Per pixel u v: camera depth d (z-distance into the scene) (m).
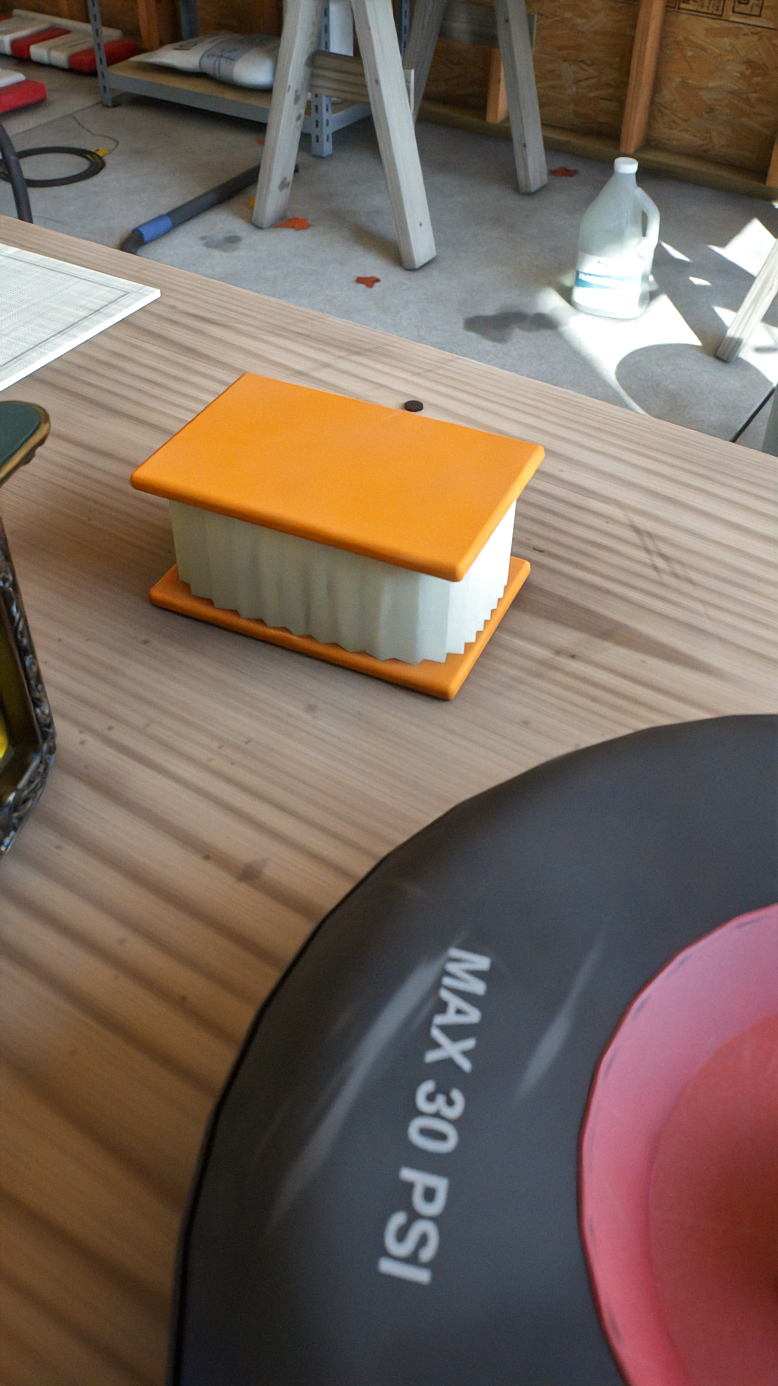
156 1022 0.263
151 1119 0.246
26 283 0.533
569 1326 0.154
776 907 0.205
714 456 0.441
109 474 0.424
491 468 0.341
